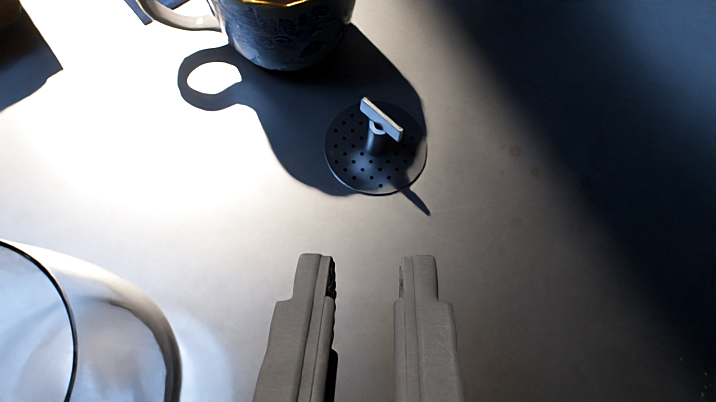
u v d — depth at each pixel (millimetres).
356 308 260
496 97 303
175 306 255
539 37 319
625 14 328
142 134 282
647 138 301
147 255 262
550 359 259
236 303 257
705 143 303
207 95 292
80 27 300
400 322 160
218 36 304
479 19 320
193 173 277
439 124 296
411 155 287
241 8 236
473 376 254
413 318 161
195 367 247
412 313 162
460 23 318
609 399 255
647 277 275
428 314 161
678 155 299
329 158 283
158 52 298
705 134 305
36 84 287
